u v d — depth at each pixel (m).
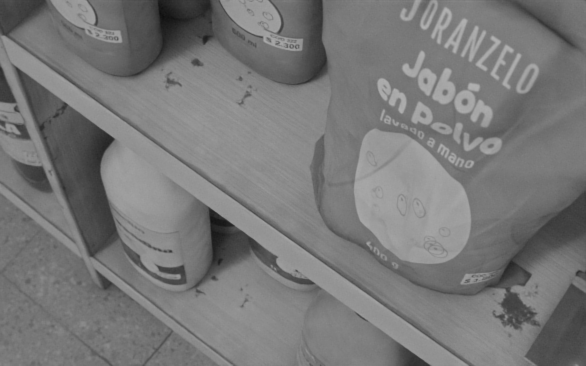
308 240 0.497
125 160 0.688
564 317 0.470
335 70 0.409
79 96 0.539
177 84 0.540
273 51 0.511
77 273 0.989
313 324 0.674
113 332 0.961
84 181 0.777
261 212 0.504
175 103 0.534
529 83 0.325
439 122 0.360
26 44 0.549
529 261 0.497
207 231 0.808
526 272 0.493
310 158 0.520
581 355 0.439
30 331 0.957
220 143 0.522
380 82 0.373
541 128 0.347
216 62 0.548
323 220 0.502
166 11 0.554
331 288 0.507
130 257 0.859
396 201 0.436
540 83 0.325
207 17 0.563
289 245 0.498
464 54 0.335
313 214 0.505
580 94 0.325
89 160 0.762
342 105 0.429
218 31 0.538
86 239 0.855
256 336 0.863
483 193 0.388
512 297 0.487
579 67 0.316
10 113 0.762
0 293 0.974
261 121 0.530
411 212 0.422
